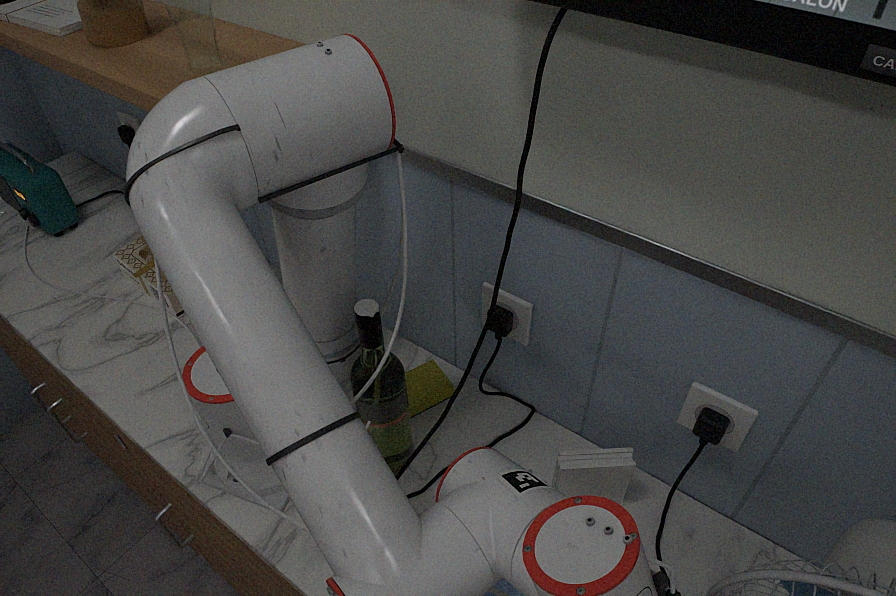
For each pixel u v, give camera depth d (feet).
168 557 5.422
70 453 6.227
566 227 2.463
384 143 1.884
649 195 2.141
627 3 1.527
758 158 1.830
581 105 2.100
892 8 1.194
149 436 3.263
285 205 1.921
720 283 2.149
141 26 2.849
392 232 3.214
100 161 5.289
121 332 3.834
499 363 3.306
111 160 5.109
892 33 1.221
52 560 5.400
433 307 3.384
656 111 1.946
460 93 2.397
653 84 1.900
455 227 2.882
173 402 3.427
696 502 2.922
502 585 2.615
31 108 5.395
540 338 2.970
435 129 2.593
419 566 1.433
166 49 2.769
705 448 2.703
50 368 3.909
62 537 5.561
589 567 1.265
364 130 1.785
